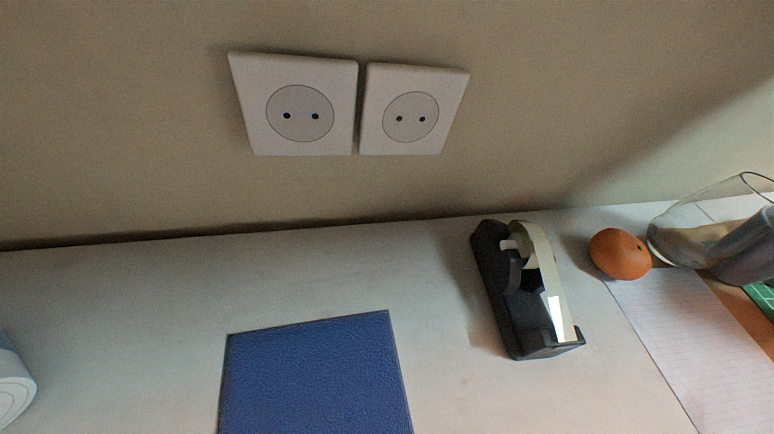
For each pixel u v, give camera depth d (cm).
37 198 25.3
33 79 18.5
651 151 40.9
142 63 19.1
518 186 40.5
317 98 21.2
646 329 33.8
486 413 25.6
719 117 38.1
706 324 35.8
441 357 27.9
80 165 23.8
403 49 22.2
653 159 42.8
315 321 27.6
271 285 29.4
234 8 17.9
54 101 19.7
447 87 22.9
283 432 22.1
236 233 35.0
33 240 28.9
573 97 29.8
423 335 28.9
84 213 27.7
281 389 23.8
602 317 33.9
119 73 19.3
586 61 26.7
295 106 21.3
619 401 28.2
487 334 30.1
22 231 27.8
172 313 26.2
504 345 29.7
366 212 37.5
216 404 22.7
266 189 30.4
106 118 21.3
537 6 21.8
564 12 22.6
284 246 32.4
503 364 28.5
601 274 37.9
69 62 18.2
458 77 22.4
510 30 22.8
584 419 26.7
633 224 45.7
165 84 20.4
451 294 32.3
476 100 27.4
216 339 25.5
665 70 29.6
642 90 31.2
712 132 40.6
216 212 31.5
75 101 20.0
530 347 26.5
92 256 28.1
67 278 26.5
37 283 25.8
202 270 29.1
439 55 23.1
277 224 35.4
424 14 20.5
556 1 21.8
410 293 31.5
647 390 29.4
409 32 21.3
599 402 27.8
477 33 22.4
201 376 23.6
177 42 18.6
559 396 27.5
